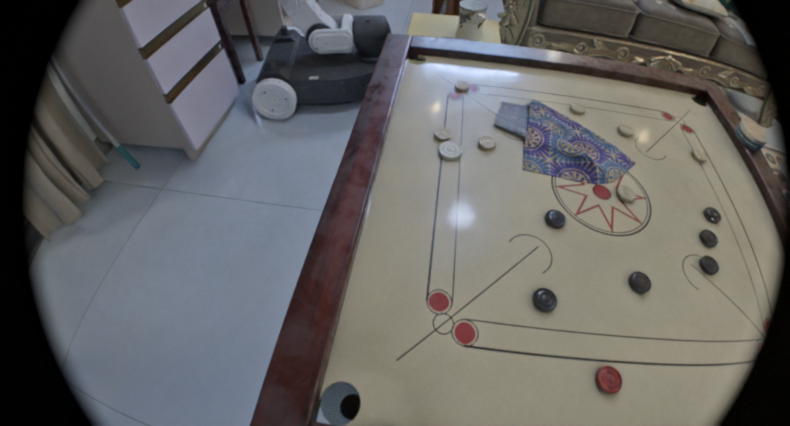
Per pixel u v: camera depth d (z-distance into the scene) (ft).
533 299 1.341
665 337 1.252
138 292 3.379
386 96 2.092
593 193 1.722
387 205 1.643
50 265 3.485
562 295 1.371
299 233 3.916
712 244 1.501
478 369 1.190
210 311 3.302
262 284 3.510
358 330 1.269
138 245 3.741
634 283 1.376
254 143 4.855
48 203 3.313
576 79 2.411
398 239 1.524
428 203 1.657
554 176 1.786
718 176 1.837
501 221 1.599
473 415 1.095
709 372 1.150
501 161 1.850
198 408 2.735
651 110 2.217
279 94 4.890
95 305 3.244
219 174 4.466
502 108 2.144
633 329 1.277
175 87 3.827
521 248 1.509
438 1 6.284
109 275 3.478
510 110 2.131
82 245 3.697
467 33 4.131
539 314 1.320
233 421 2.695
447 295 1.364
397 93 2.190
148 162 4.593
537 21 5.431
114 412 2.607
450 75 2.378
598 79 2.429
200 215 4.039
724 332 1.249
